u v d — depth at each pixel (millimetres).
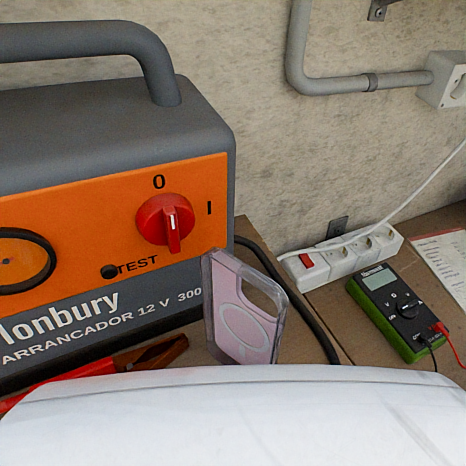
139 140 242
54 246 243
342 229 687
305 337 406
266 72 399
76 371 315
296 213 592
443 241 770
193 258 329
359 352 562
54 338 299
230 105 402
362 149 576
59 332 298
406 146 635
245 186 494
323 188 587
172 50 331
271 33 372
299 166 525
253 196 514
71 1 266
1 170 203
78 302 288
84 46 221
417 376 57
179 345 355
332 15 395
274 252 629
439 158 723
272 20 363
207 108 287
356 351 562
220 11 331
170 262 314
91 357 335
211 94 381
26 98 255
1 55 201
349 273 666
